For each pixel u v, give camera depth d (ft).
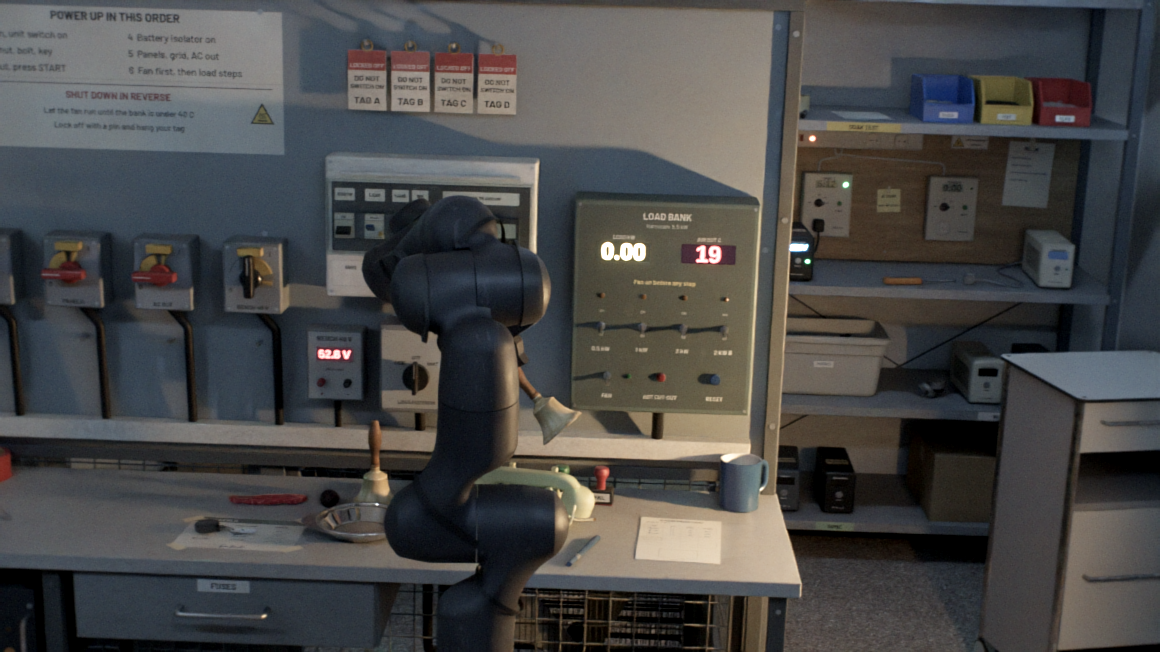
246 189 9.829
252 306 9.775
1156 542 12.955
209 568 8.854
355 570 8.830
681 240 9.525
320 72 9.637
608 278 9.596
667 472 10.188
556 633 11.385
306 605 8.934
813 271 16.671
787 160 9.634
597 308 9.644
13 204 9.897
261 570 8.847
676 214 9.487
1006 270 17.022
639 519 9.673
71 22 9.607
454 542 7.123
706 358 9.701
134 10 9.578
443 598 7.345
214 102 9.701
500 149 9.720
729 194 9.745
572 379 9.761
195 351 10.097
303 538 9.211
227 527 9.344
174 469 17.204
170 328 10.065
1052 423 12.952
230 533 9.252
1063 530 12.778
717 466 10.181
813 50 17.055
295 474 10.395
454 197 7.312
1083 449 12.599
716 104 9.612
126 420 10.123
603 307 9.642
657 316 9.645
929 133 15.553
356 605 8.925
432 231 7.233
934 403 16.476
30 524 9.305
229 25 9.583
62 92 9.714
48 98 9.725
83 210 9.893
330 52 9.606
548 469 10.207
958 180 16.984
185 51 9.629
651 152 9.696
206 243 9.921
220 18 9.574
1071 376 13.090
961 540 17.450
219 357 10.102
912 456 17.533
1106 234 17.449
